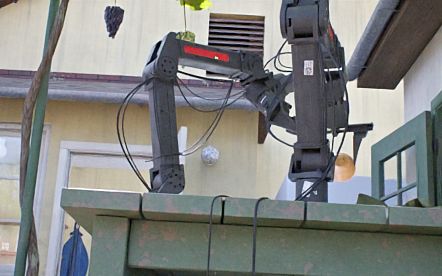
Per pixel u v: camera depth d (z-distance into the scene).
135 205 1.117
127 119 5.981
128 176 8.040
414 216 1.119
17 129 5.997
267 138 8.198
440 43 4.313
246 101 5.602
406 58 4.815
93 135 5.936
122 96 5.600
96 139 5.926
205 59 1.680
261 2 8.701
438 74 4.324
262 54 8.569
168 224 1.179
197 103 5.610
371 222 1.115
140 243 1.170
